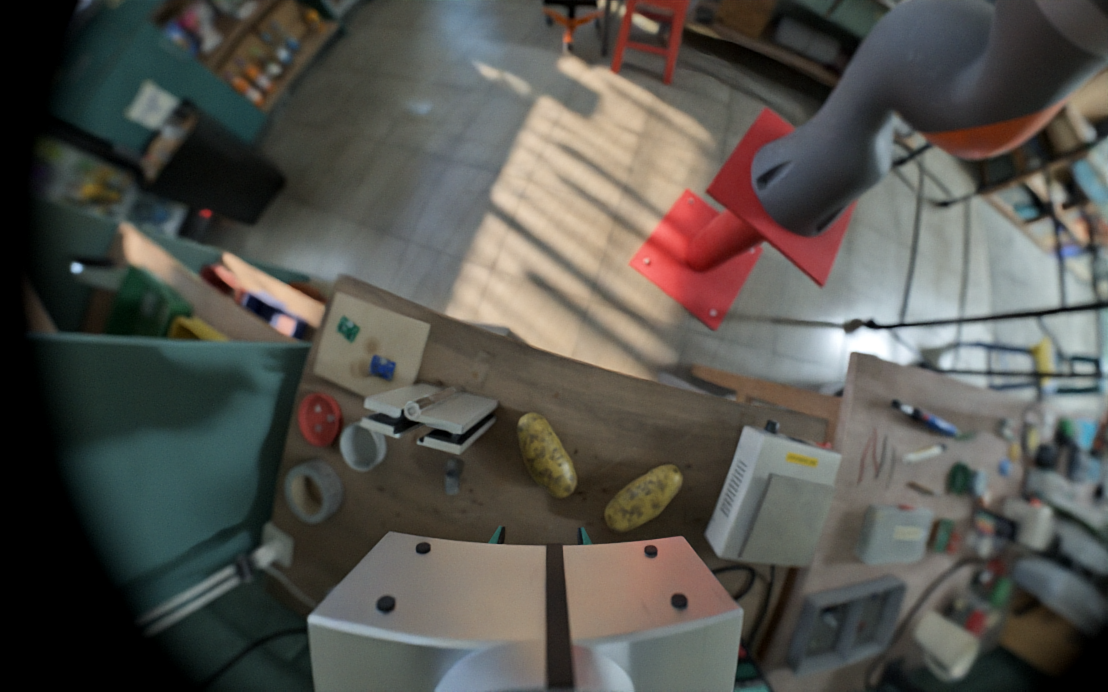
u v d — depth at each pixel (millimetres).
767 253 1227
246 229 952
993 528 285
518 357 320
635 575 86
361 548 236
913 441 349
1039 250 1679
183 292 291
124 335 233
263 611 173
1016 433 379
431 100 1214
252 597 178
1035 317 512
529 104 1262
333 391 278
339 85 1182
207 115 640
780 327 1156
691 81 1413
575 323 1065
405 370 293
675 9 1015
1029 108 153
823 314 1195
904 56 245
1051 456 335
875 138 356
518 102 1259
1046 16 91
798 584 291
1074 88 115
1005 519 273
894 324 1029
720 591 76
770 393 574
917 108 268
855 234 1324
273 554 195
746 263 1189
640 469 306
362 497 254
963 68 200
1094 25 67
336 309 296
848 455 334
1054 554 180
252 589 187
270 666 123
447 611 58
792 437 333
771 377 1102
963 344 1209
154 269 284
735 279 1166
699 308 1120
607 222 1169
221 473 194
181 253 434
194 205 668
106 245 256
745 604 272
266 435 263
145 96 460
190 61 571
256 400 249
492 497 278
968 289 1382
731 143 1343
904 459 339
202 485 168
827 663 234
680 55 1456
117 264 263
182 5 586
